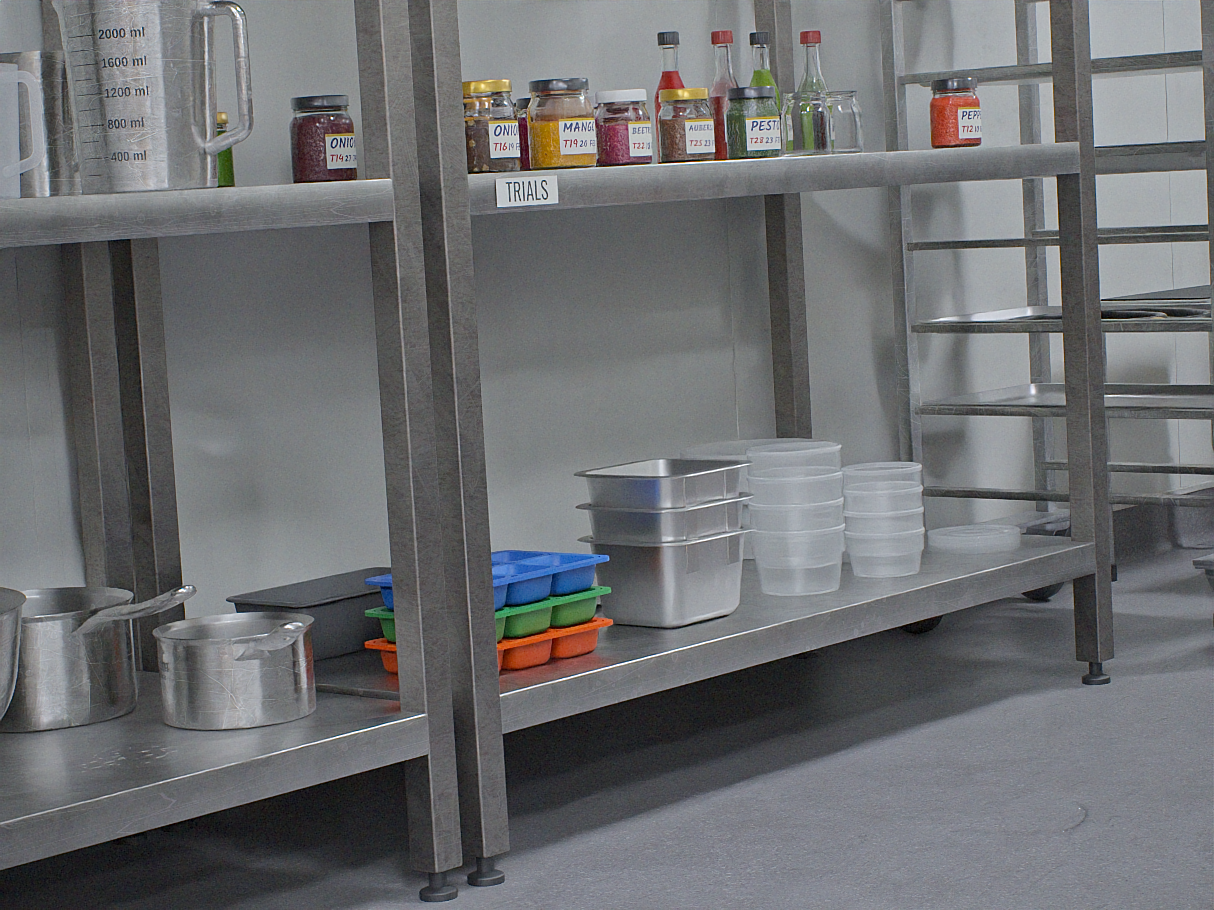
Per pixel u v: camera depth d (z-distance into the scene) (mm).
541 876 2811
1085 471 3615
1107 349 4668
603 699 2901
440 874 2741
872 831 2919
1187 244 4858
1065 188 3586
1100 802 2989
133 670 2814
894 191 4029
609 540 3151
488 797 2773
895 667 3856
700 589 3137
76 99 2576
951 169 3353
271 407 3275
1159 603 4266
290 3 3281
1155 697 3541
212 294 3203
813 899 2662
